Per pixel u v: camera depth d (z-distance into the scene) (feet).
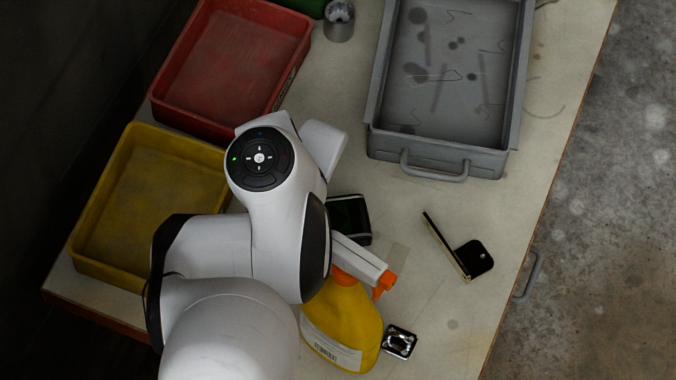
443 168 5.844
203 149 5.700
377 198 5.818
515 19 6.271
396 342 5.501
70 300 5.547
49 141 5.364
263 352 3.532
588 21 6.295
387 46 5.956
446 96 6.058
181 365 3.455
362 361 5.295
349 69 6.118
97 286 5.579
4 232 5.239
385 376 5.442
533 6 6.020
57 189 5.654
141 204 5.749
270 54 6.126
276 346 3.607
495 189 5.858
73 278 5.591
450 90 6.074
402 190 5.840
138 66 6.100
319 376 5.432
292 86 6.065
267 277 4.452
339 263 4.761
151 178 5.809
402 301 5.598
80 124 5.642
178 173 5.825
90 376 7.155
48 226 5.707
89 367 7.076
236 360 3.449
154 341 3.986
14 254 5.430
